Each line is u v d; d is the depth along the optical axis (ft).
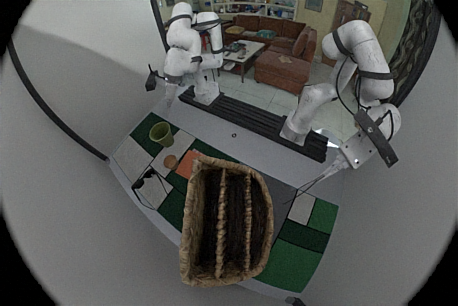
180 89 3.134
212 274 0.784
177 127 2.437
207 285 0.613
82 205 0.614
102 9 0.822
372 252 0.475
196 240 0.969
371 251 0.494
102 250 0.434
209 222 1.486
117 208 1.115
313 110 1.440
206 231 1.312
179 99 2.833
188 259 0.698
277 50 6.912
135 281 0.403
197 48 1.285
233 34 9.214
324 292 0.585
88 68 1.184
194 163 1.106
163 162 1.892
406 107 0.657
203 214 1.234
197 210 1.075
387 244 0.370
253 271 0.835
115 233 0.723
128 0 1.082
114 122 2.046
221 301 0.620
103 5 0.786
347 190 1.471
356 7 4.094
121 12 1.139
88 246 0.351
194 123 2.471
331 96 1.325
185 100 2.719
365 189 1.089
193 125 2.445
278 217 1.517
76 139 1.318
